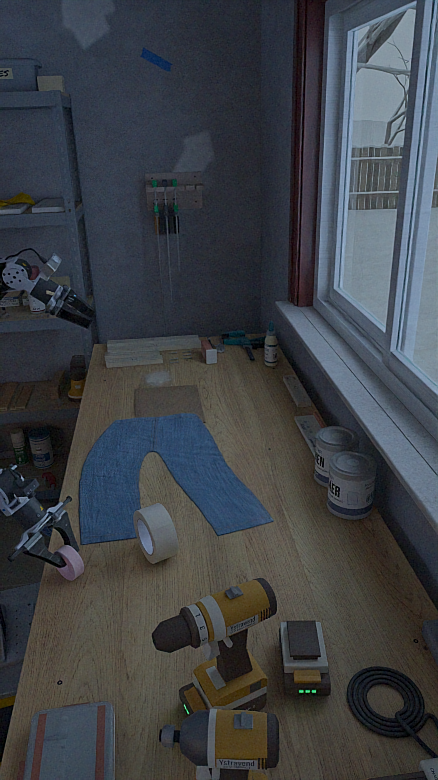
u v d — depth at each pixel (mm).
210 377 2096
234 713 671
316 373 1958
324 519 1338
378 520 1329
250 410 1850
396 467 1150
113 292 2812
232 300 2897
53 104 2125
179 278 2820
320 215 1962
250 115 2548
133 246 2730
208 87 2482
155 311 2876
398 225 1364
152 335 2927
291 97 2010
